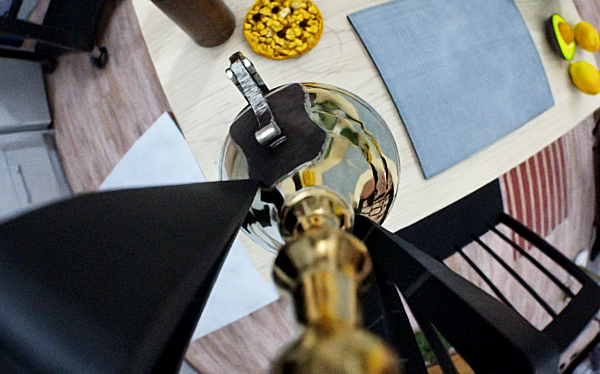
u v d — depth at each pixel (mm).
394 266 67
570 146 965
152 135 449
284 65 254
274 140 89
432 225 600
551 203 1052
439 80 248
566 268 333
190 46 246
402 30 235
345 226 60
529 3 208
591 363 1299
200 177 471
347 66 253
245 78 110
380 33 237
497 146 271
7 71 542
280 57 246
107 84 921
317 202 58
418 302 54
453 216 595
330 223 53
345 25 241
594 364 1204
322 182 64
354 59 251
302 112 95
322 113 95
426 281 54
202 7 164
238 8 235
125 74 914
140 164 464
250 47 248
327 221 53
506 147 271
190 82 257
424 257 64
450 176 282
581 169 997
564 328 246
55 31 485
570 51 193
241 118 114
